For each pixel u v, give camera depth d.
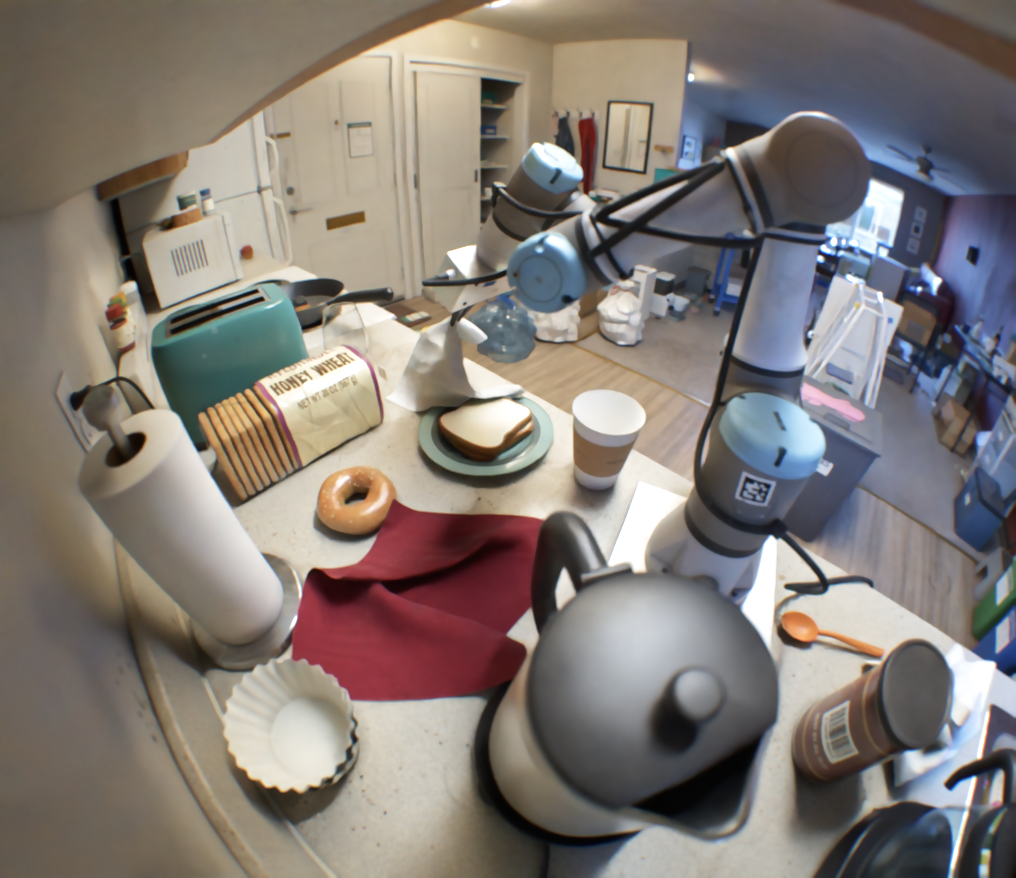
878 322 1.594
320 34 0.122
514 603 0.394
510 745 0.170
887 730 0.146
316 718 0.270
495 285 0.513
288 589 0.375
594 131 3.263
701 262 3.839
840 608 0.361
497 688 0.305
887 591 1.212
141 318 0.864
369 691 0.311
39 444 0.198
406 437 0.599
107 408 0.187
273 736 0.248
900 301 2.533
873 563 1.338
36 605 0.109
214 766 0.180
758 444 0.264
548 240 0.282
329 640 0.347
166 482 0.216
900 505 1.590
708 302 3.711
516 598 0.398
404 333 0.878
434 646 0.347
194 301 1.122
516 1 1.904
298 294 1.022
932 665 0.169
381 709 0.299
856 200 0.174
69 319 0.366
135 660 0.208
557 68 3.198
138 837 0.053
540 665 0.152
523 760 0.150
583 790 0.111
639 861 0.188
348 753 0.237
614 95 3.009
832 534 1.493
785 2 1.028
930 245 4.713
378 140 2.542
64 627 0.131
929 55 0.611
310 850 0.178
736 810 0.100
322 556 0.426
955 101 0.833
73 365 0.351
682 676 0.126
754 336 0.341
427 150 2.901
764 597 0.370
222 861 0.095
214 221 1.071
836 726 0.204
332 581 0.399
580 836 0.187
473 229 3.668
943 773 0.129
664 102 2.755
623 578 0.186
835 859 0.113
